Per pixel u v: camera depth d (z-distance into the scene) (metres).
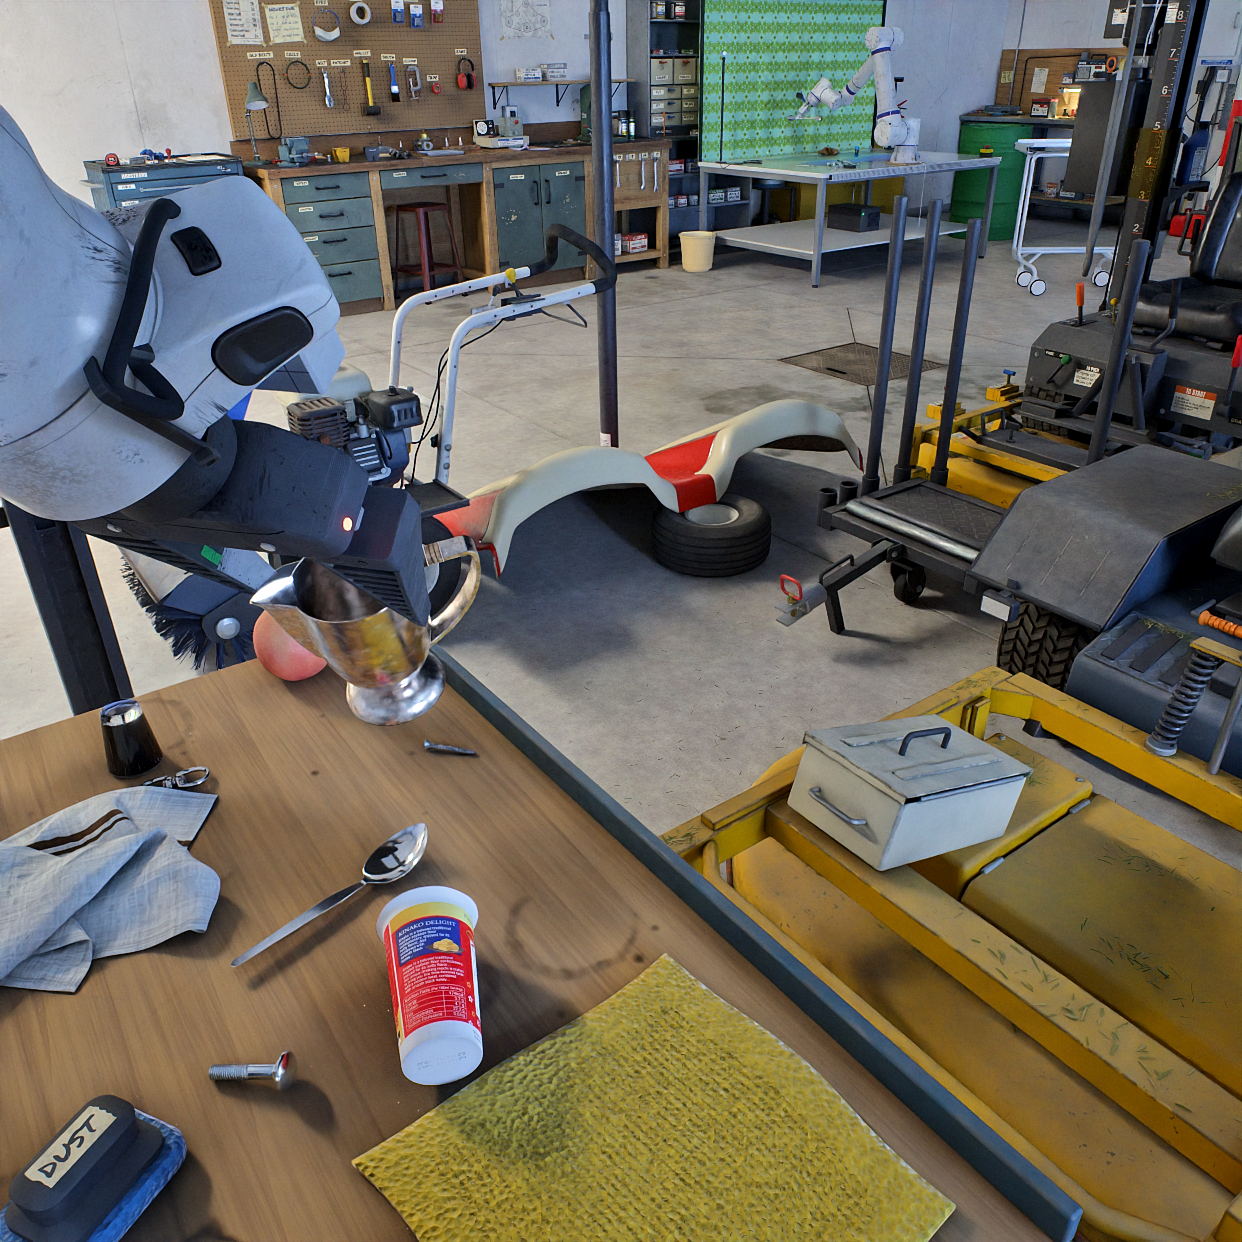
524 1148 0.586
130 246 0.303
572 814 0.855
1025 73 9.745
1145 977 1.399
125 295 0.284
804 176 6.797
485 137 6.900
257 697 1.022
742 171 7.253
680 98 7.669
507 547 2.867
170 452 0.320
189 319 0.303
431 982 0.630
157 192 5.642
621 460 3.019
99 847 0.785
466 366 5.358
